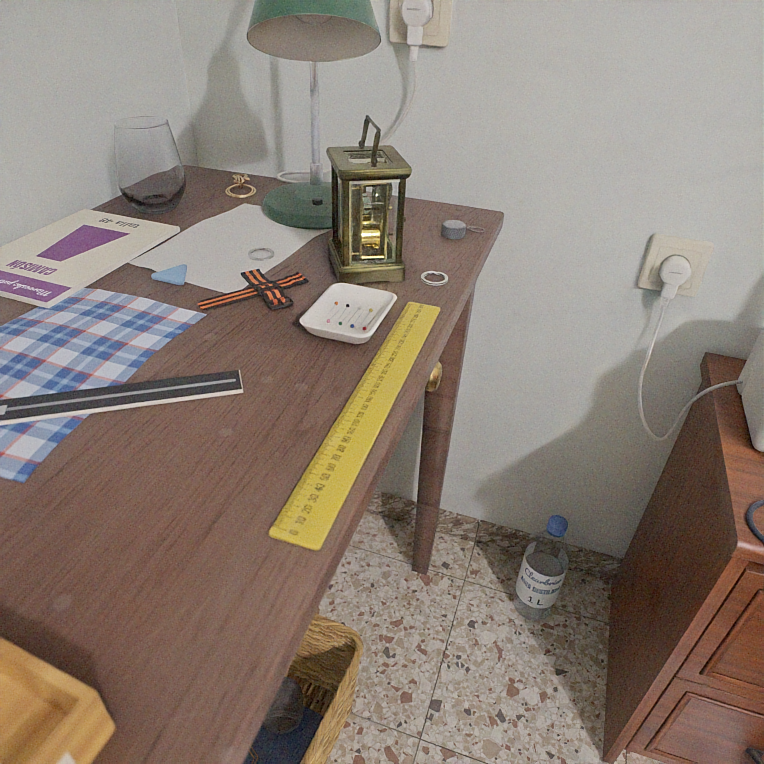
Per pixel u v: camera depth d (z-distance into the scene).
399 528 1.332
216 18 0.863
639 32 0.706
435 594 1.199
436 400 0.957
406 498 1.310
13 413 0.438
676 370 0.934
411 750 0.961
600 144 0.790
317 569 0.345
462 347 0.899
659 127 0.756
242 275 0.633
